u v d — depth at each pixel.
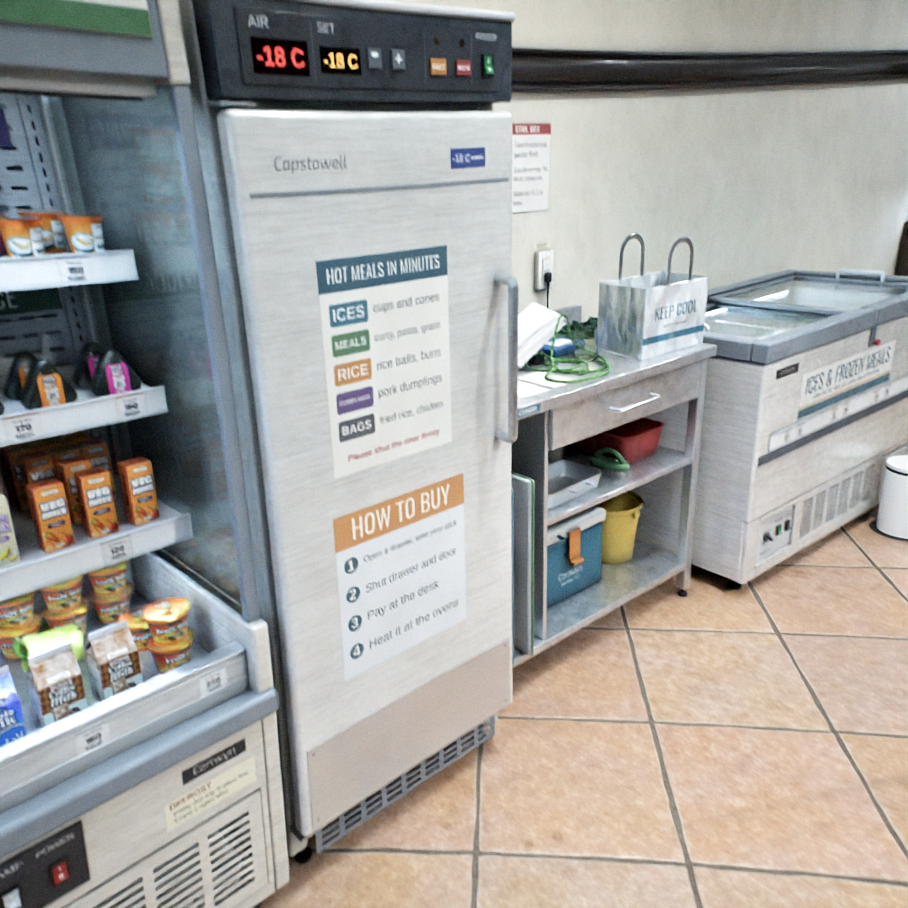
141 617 1.777
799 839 1.954
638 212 3.161
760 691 2.431
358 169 1.484
